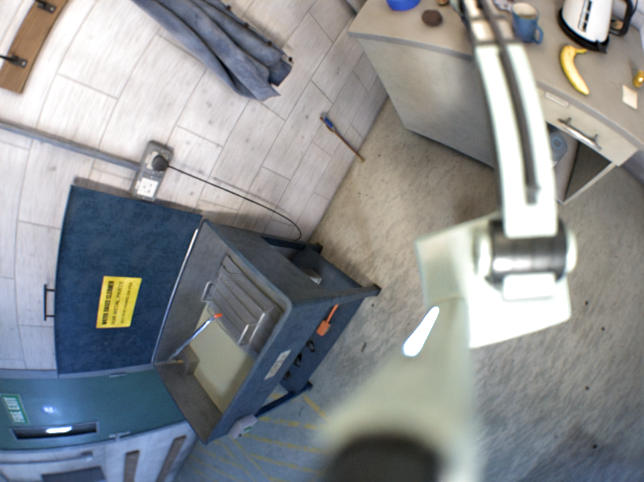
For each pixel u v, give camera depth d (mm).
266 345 744
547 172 291
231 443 1843
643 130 242
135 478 1566
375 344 1417
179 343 1185
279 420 1642
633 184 685
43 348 630
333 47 1085
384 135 1599
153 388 1271
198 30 542
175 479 2282
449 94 819
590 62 330
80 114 520
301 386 1408
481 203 1237
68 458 806
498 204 386
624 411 434
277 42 880
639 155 559
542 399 829
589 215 871
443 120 1041
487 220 502
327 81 1178
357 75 1304
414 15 632
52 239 586
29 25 252
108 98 565
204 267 1097
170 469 2047
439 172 1386
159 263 918
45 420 654
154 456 1640
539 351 920
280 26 846
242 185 1134
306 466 1450
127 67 560
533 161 283
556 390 796
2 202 400
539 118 288
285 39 896
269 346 739
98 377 914
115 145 653
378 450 77
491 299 469
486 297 476
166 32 585
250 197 1203
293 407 1606
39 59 339
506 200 333
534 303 413
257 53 686
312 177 1466
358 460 73
